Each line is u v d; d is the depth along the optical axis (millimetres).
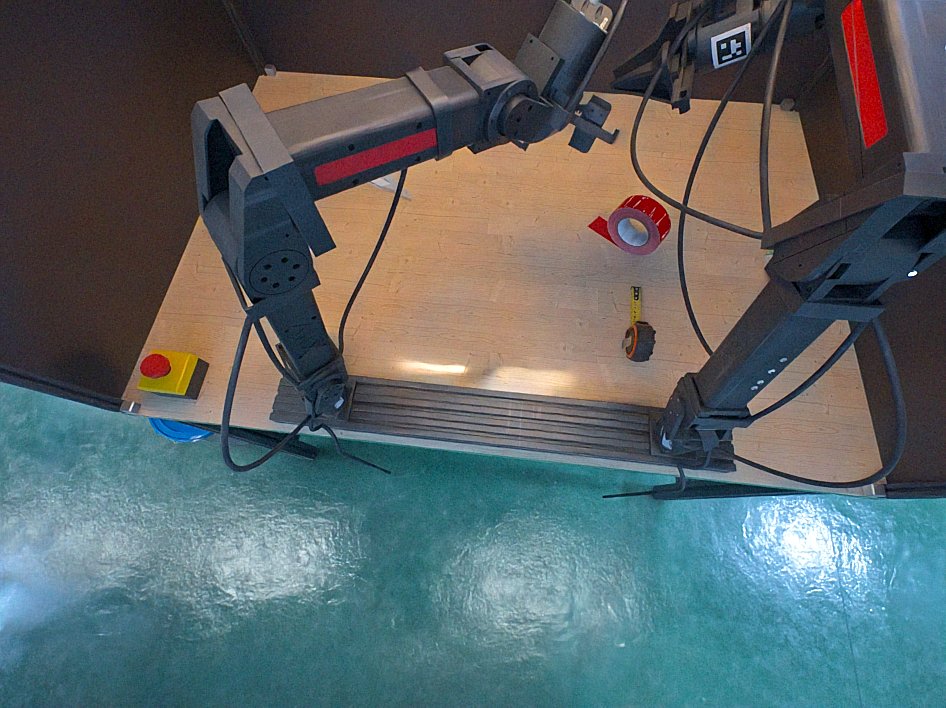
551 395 700
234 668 1221
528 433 647
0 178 508
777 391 698
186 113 784
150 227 730
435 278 785
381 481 1407
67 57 569
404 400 668
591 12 419
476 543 1334
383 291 776
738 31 408
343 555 1326
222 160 314
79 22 580
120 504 1390
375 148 313
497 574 1301
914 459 604
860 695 1180
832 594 1271
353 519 1364
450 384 709
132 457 1446
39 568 1323
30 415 1504
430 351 731
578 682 1199
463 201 850
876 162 288
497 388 705
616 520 1354
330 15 867
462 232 822
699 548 1321
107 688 1207
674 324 744
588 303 762
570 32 362
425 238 818
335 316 758
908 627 1238
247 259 297
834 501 1367
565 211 838
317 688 1201
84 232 616
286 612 1271
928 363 598
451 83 338
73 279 607
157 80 714
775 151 888
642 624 1248
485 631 1247
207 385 713
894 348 651
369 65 958
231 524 1363
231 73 895
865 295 343
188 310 766
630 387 703
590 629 1245
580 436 644
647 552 1319
